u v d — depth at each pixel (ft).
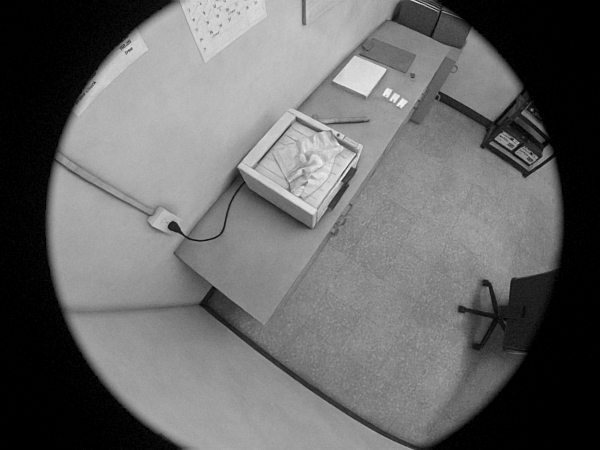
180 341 3.129
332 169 2.891
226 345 4.059
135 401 1.605
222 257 3.134
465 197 6.112
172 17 1.372
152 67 1.524
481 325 5.087
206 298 5.249
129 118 1.614
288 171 2.868
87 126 1.345
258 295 2.976
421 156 6.519
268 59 2.565
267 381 3.741
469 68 5.693
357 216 5.991
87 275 1.997
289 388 4.005
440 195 6.138
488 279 5.420
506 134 5.863
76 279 1.881
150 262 2.820
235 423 2.245
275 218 3.293
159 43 1.442
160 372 2.239
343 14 3.233
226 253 3.150
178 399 2.042
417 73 4.162
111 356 1.896
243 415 2.473
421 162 6.458
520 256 5.568
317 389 4.761
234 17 1.821
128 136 1.694
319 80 3.958
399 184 6.252
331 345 5.072
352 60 4.157
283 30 2.450
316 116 3.710
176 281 3.662
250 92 2.667
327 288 5.455
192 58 1.767
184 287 4.024
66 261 1.692
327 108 3.885
